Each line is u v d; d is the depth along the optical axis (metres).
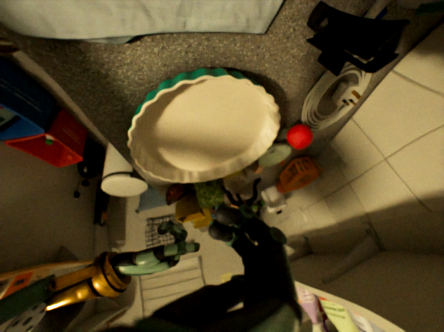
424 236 0.275
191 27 0.139
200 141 0.308
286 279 0.063
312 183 0.646
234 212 0.091
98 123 0.210
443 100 0.217
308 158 0.540
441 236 0.254
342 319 0.317
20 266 0.676
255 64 0.206
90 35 0.110
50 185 0.904
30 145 0.803
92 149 1.174
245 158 0.388
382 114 0.309
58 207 0.930
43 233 0.790
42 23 0.098
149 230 1.384
